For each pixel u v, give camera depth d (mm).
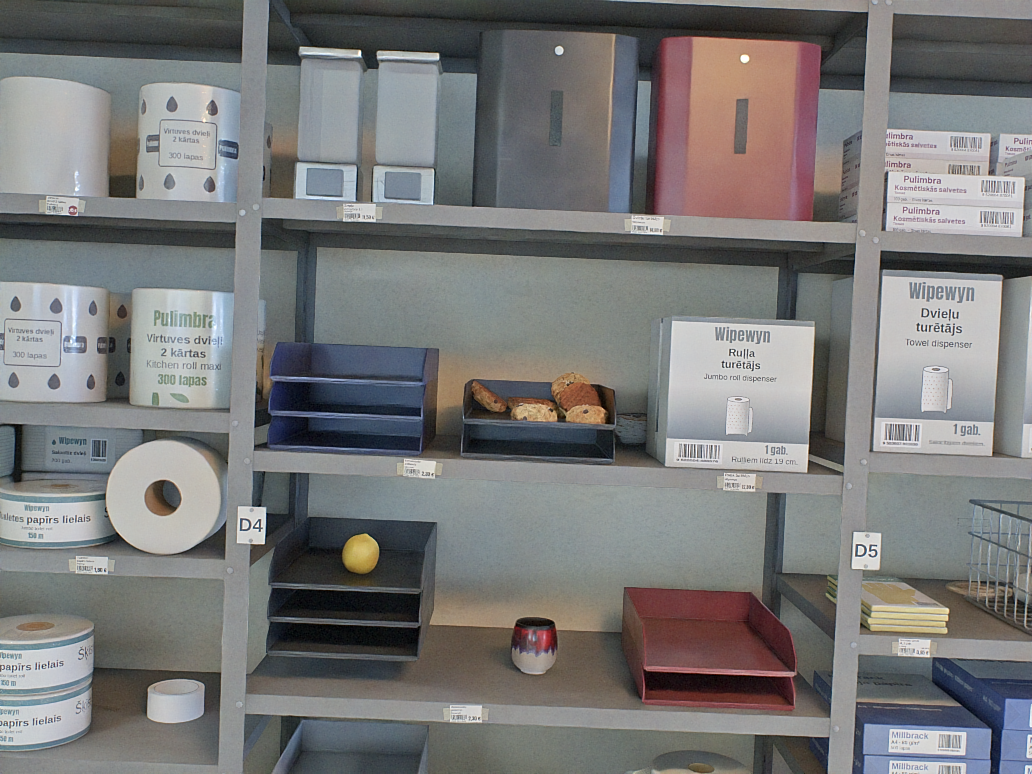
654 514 2241
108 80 2204
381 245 2212
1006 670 1944
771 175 1762
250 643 2247
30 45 2194
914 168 1886
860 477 1738
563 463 1748
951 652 1752
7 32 2154
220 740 1749
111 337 2001
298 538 2003
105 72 2204
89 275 2218
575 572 2245
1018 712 1777
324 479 2236
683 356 1763
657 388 1904
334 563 1970
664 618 2120
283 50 2197
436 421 2232
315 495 2237
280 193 2214
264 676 1847
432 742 2256
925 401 1764
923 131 1885
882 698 1916
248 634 2246
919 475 2241
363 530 2113
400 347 2100
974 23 1843
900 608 1775
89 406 1749
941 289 1758
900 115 2214
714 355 1762
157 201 1721
